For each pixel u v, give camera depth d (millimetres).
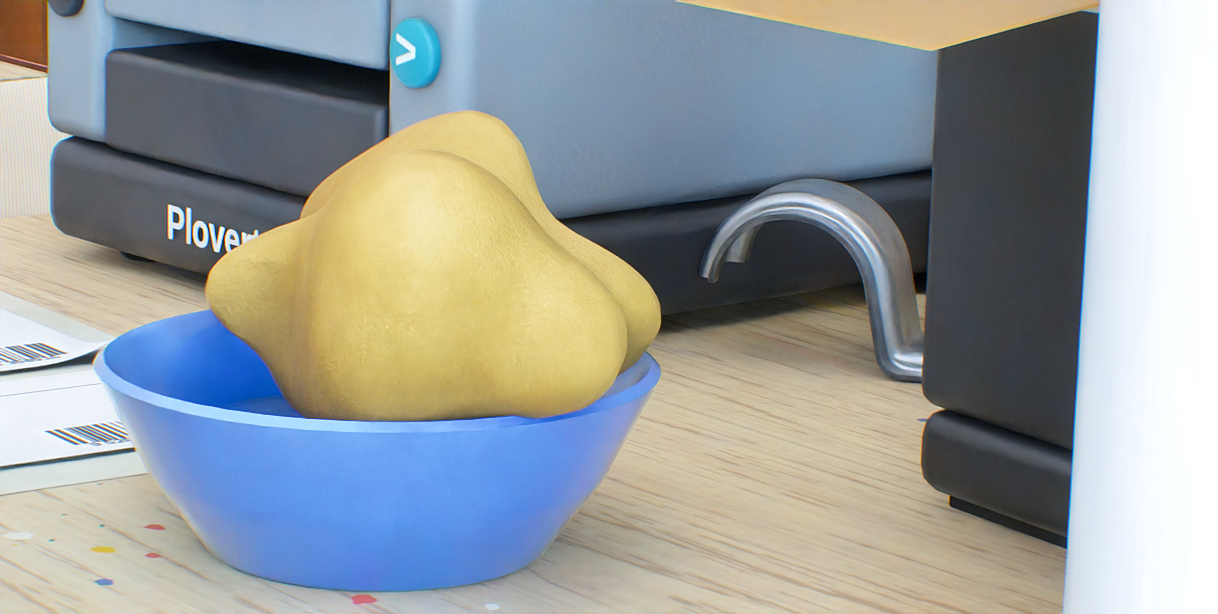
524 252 389
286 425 393
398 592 411
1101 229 352
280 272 411
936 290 448
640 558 428
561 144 531
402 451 394
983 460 444
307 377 403
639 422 499
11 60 1916
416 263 380
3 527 434
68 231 606
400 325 384
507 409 396
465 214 382
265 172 556
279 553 408
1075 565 362
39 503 446
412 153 389
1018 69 431
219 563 421
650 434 492
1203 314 340
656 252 548
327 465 395
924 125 586
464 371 390
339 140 539
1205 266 339
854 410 510
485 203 385
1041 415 433
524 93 524
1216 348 339
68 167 602
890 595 416
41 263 602
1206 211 338
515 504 405
